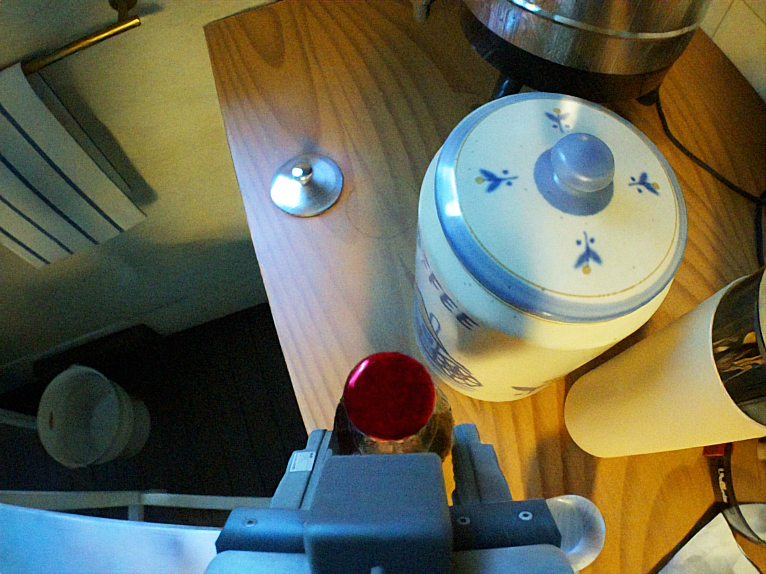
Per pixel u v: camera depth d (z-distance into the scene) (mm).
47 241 705
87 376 1172
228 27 542
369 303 397
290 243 422
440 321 261
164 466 1223
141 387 1311
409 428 131
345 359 381
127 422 1118
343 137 462
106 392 1280
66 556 396
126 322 1217
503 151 208
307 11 541
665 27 291
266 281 410
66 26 485
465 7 384
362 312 394
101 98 604
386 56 501
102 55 544
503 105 222
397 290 399
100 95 599
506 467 342
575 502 317
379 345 383
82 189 635
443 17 522
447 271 215
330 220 428
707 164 428
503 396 329
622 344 369
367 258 412
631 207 193
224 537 123
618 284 185
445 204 207
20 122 491
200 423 1264
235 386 1298
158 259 1025
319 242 420
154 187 815
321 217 430
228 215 974
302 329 392
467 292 209
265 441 1238
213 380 1307
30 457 1244
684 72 477
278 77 500
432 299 253
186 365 1328
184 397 1294
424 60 496
